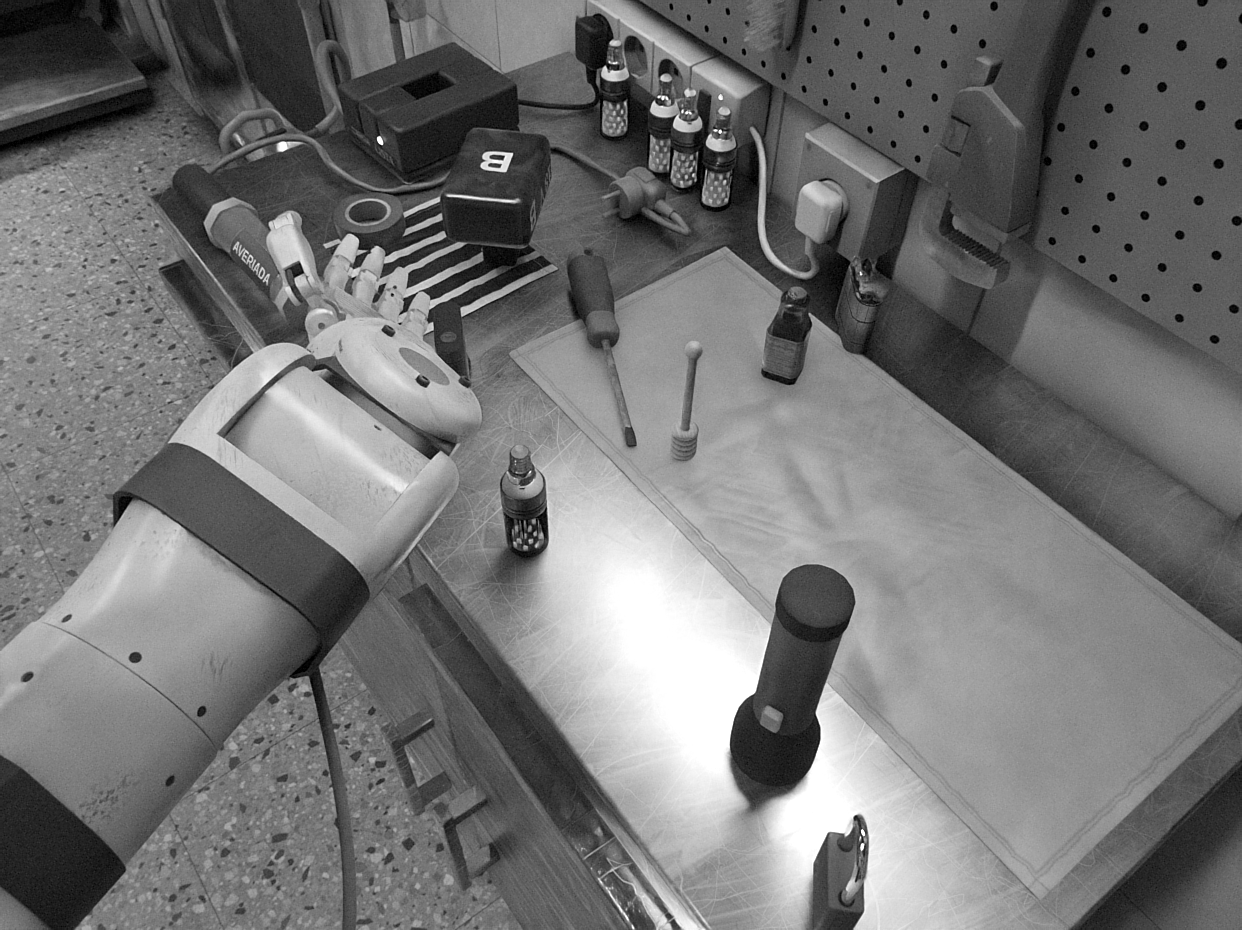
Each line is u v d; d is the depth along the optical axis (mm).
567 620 665
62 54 2697
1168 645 659
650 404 791
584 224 941
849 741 614
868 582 687
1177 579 694
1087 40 631
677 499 731
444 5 1355
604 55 1013
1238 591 688
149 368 2084
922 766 603
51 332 2148
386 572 394
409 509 395
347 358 456
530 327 849
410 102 965
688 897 554
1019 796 593
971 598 680
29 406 2010
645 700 629
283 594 363
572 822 634
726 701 629
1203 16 571
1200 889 949
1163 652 655
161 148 2594
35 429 1972
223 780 1524
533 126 1046
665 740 612
